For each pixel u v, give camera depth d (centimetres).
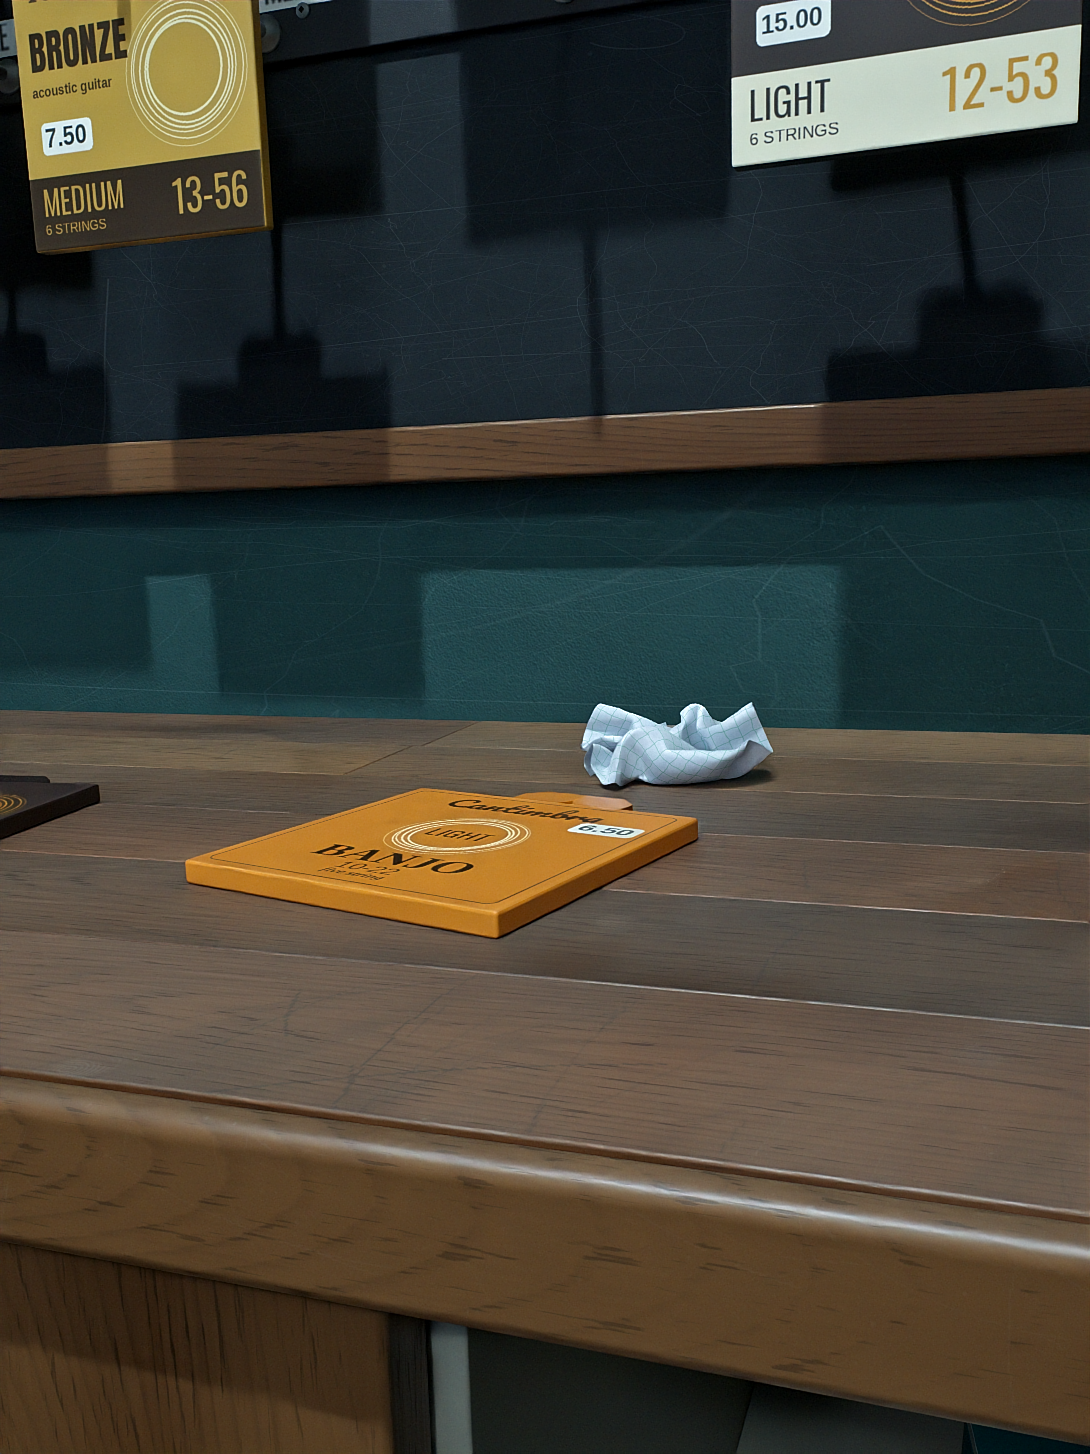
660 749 45.9
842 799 43.9
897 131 41.1
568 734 58.7
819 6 41.3
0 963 29.9
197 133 49.5
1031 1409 17.7
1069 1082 22.1
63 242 52.2
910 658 56.6
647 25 53.9
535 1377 28.2
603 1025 25.1
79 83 50.8
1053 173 49.9
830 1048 23.7
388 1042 24.6
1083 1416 17.5
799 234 53.2
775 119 42.3
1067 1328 17.4
